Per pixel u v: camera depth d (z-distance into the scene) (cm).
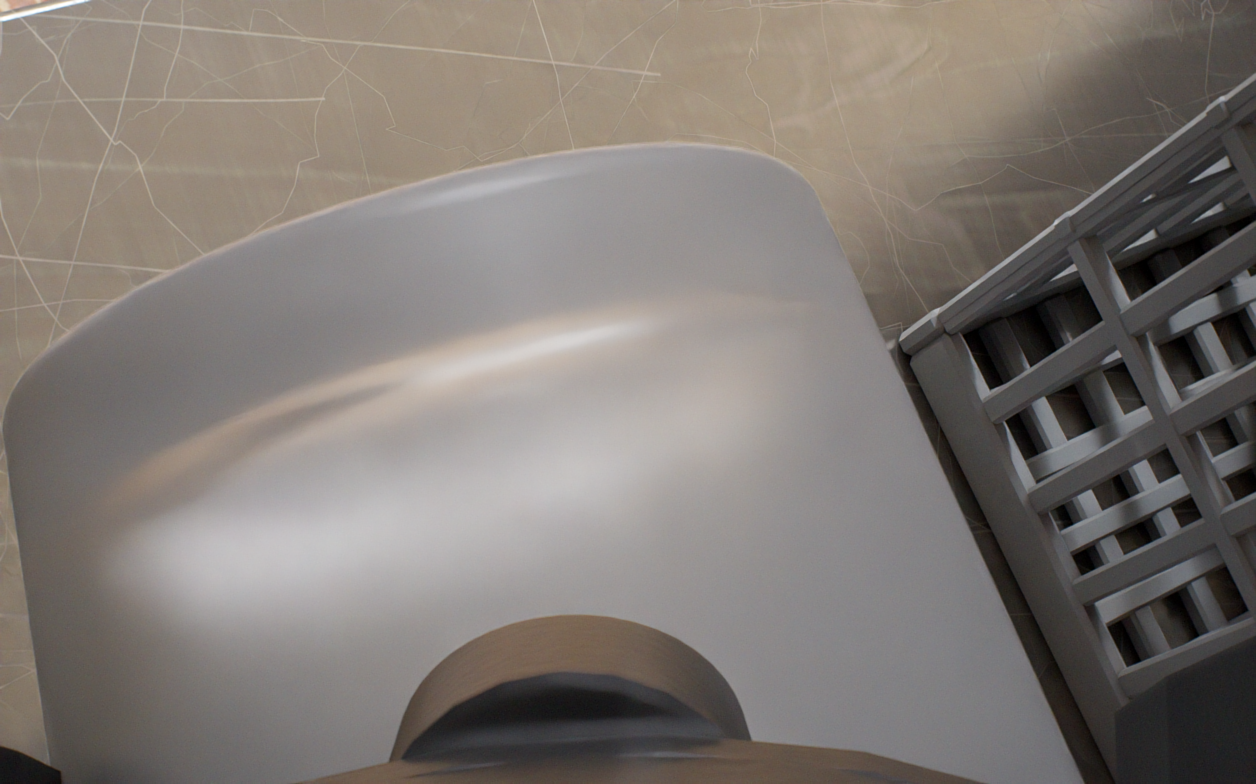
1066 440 29.4
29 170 26.3
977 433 28.5
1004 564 28.9
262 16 27.8
